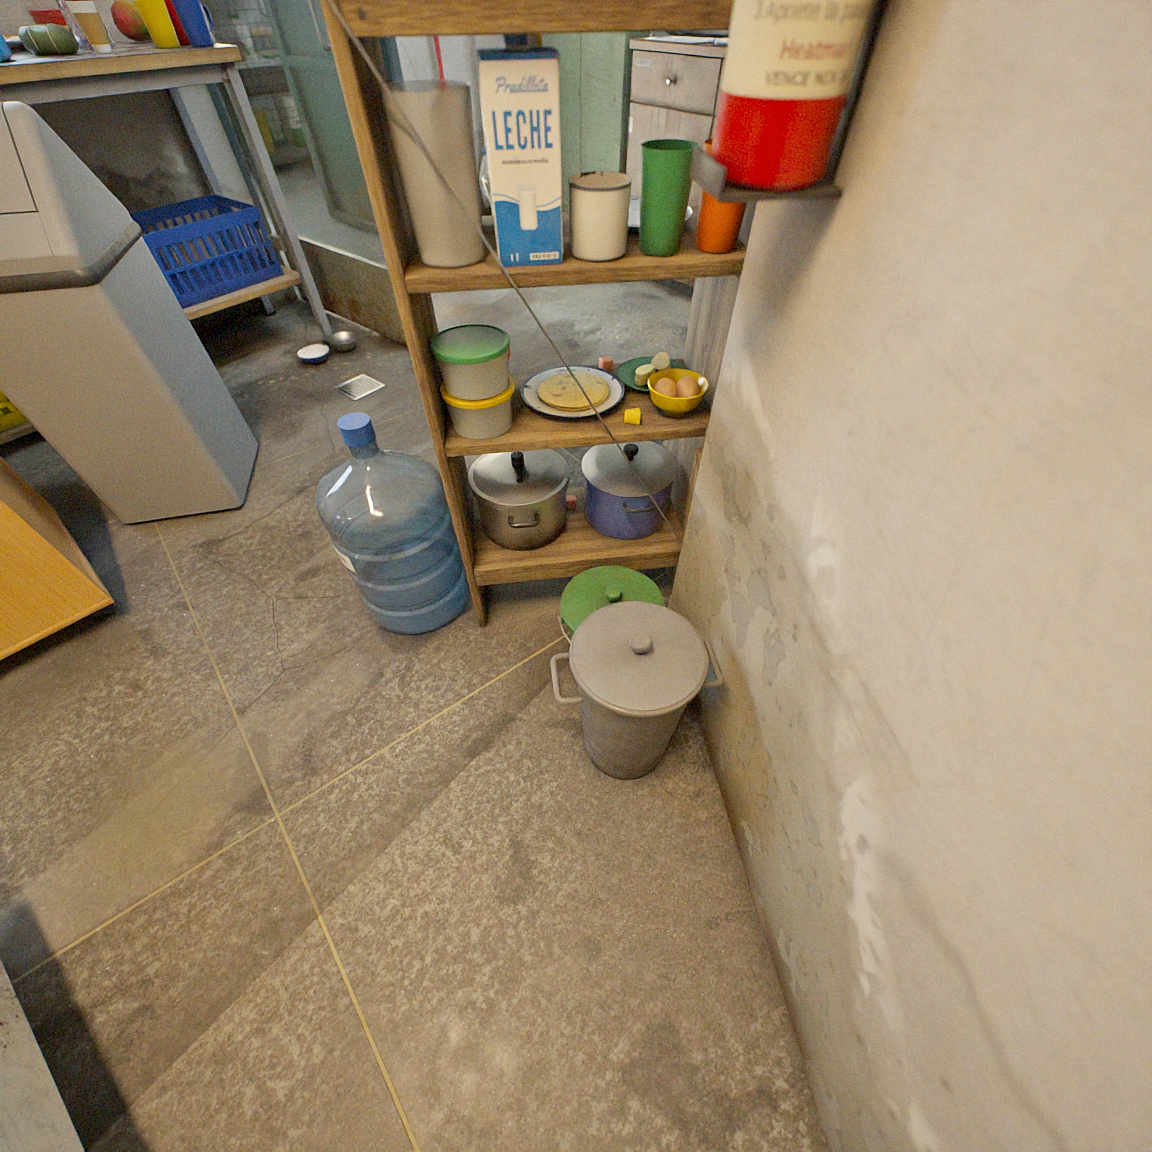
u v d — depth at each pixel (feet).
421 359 2.481
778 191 1.527
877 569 1.590
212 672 3.931
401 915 2.910
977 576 1.236
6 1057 2.089
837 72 1.338
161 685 3.863
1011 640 1.165
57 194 3.343
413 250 2.421
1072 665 1.037
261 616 4.269
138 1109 2.420
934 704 1.416
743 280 2.264
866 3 1.264
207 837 3.180
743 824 2.972
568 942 2.823
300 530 4.922
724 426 2.640
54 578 3.734
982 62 1.089
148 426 4.304
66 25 5.130
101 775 3.432
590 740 3.141
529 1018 2.619
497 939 2.834
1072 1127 1.143
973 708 1.288
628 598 3.498
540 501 3.411
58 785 3.392
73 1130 2.076
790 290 1.904
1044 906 1.153
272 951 2.807
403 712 3.706
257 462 5.612
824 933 2.165
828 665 1.918
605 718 2.687
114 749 3.546
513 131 1.927
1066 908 1.103
